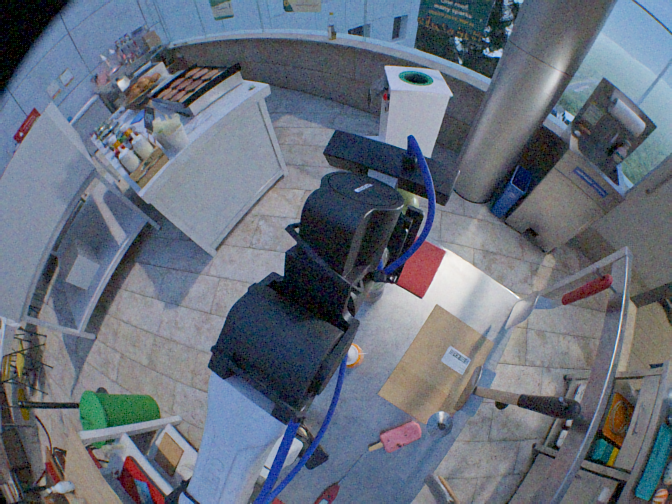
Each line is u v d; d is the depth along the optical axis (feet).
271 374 0.442
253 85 3.267
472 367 2.126
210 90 2.926
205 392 4.427
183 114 3.091
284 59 5.909
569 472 0.680
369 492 1.788
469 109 5.022
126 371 4.290
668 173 2.315
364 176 0.564
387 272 0.690
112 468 2.073
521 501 3.465
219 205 4.583
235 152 4.079
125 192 5.753
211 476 0.441
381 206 0.467
